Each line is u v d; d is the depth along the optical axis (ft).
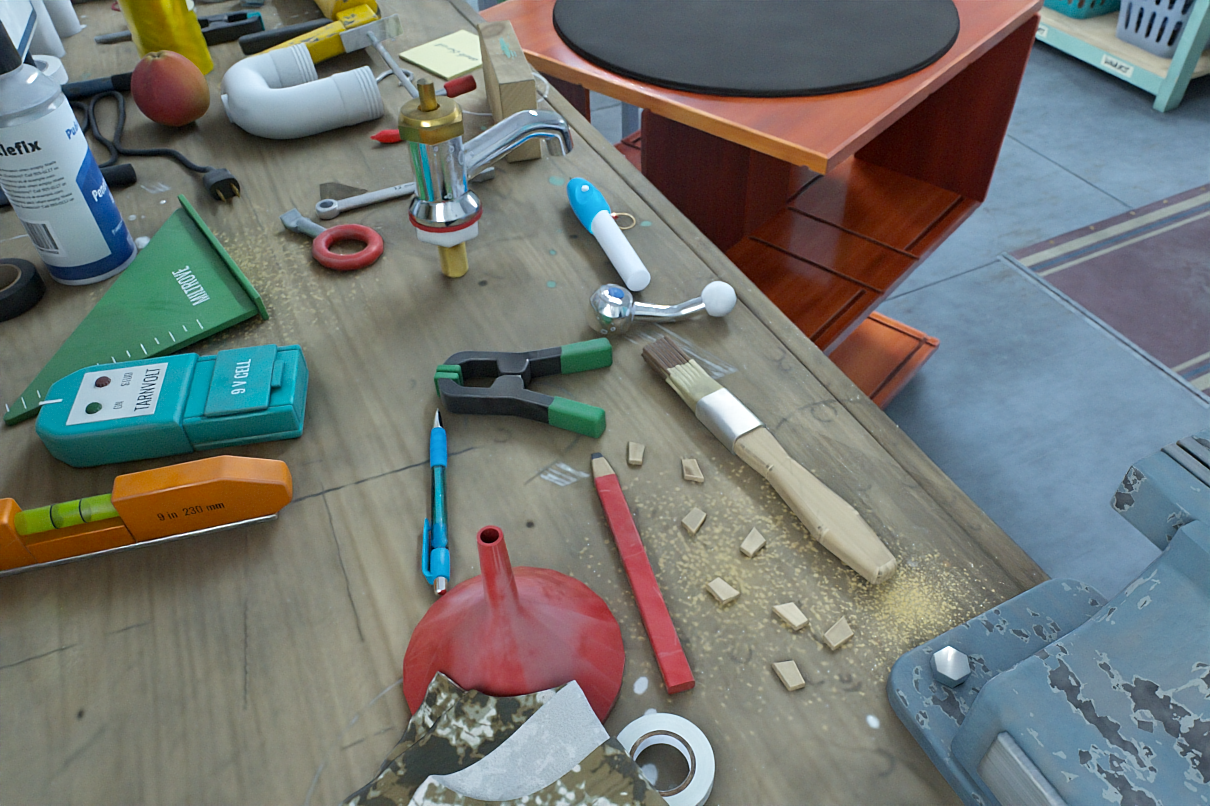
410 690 1.383
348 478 1.746
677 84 3.736
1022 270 7.081
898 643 1.458
